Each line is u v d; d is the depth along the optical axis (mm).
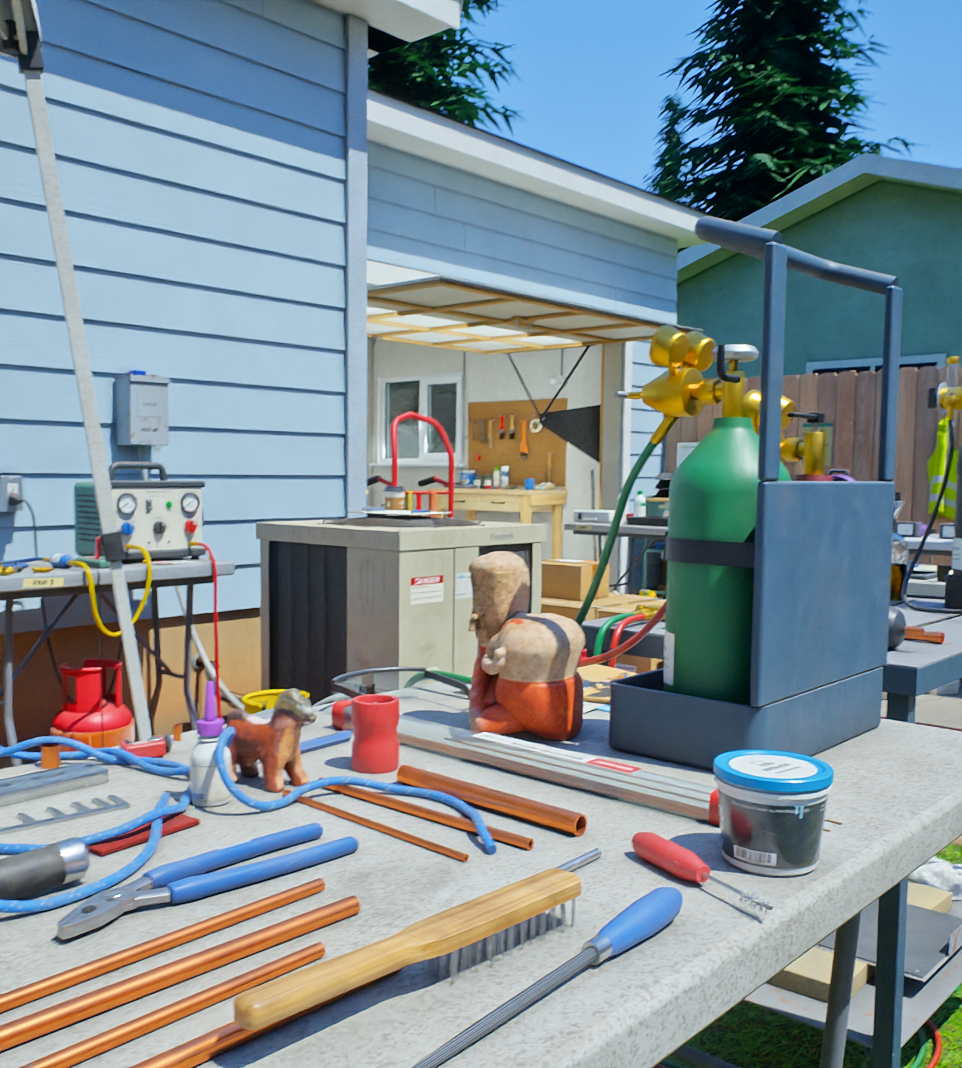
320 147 4444
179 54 3931
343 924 726
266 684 3841
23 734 3664
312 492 4524
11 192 3498
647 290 8434
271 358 4323
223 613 4246
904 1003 1599
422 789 1008
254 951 677
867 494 1237
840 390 7743
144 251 3872
